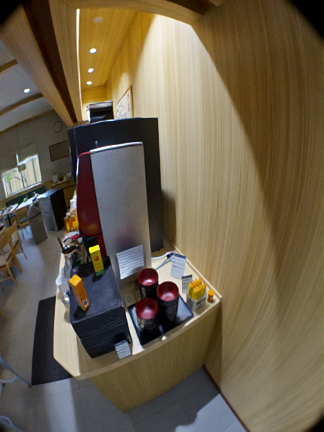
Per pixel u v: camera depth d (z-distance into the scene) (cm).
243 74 42.6
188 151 89.6
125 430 79.8
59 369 115.4
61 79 108.9
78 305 58.3
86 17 80.5
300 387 32.7
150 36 89.8
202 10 43.2
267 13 21.0
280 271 47.7
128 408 91.8
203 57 56.7
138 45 111.6
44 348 130.5
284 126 35.5
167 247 134.8
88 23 90.1
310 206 33.1
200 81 64.4
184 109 82.5
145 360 71.3
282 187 42.3
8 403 61.5
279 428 37.3
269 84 34.9
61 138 453.9
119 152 72.3
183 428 80.2
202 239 95.1
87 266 78.7
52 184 465.5
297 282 40.4
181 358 91.1
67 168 499.5
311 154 29.1
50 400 86.5
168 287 77.8
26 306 175.1
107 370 60.6
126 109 177.9
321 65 14.9
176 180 109.7
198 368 120.8
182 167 99.3
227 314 82.7
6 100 170.8
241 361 73.2
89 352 58.2
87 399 97.7
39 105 297.1
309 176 31.6
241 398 72.9
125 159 74.8
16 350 115.9
